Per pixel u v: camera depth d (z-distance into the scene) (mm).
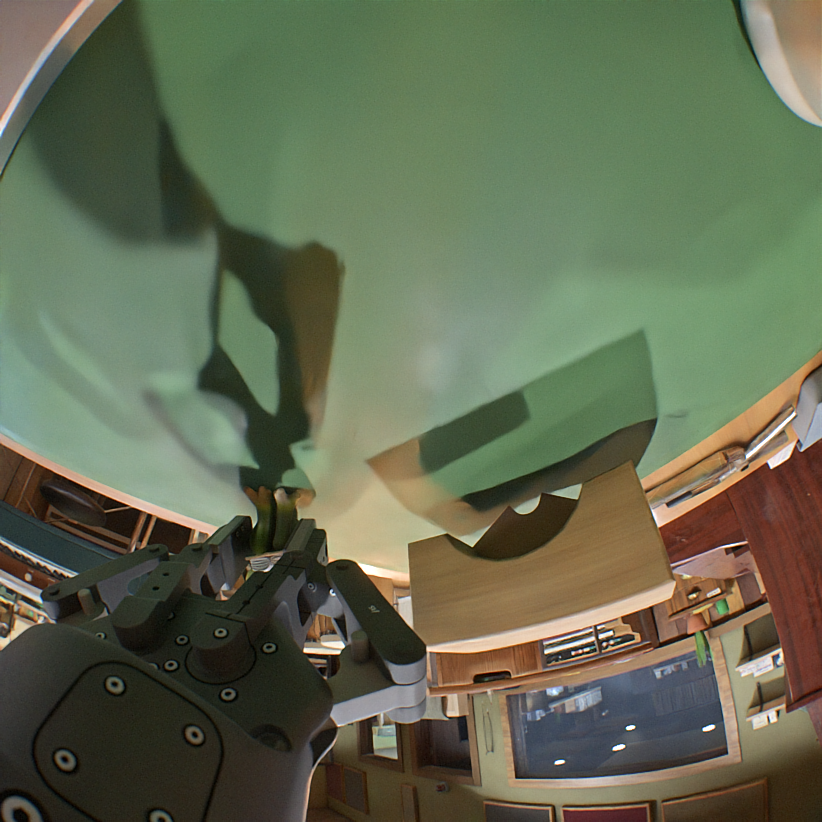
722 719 2827
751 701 1297
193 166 58
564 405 130
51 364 89
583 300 96
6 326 71
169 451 133
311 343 101
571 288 93
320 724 61
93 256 67
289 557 125
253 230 73
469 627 134
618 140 61
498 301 95
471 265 87
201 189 63
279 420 124
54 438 119
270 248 78
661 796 1345
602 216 76
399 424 131
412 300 93
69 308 76
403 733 3528
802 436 149
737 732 1241
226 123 53
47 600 65
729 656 1597
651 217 75
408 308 95
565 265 87
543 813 1850
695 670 4412
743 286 90
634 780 1574
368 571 260
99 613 78
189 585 98
